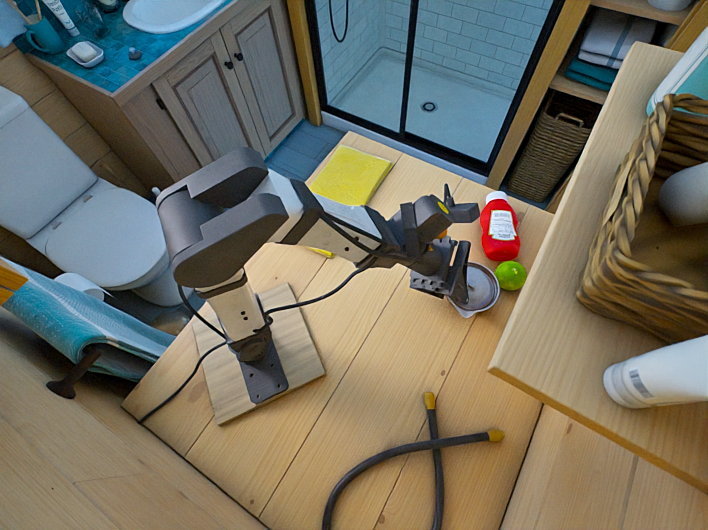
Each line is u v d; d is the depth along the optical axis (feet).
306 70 6.279
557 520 1.408
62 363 2.273
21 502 0.985
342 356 2.261
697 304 0.739
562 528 1.354
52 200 4.728
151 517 1.303
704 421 0.869
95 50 4.217
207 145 5.406
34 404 1.542
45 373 1.945
